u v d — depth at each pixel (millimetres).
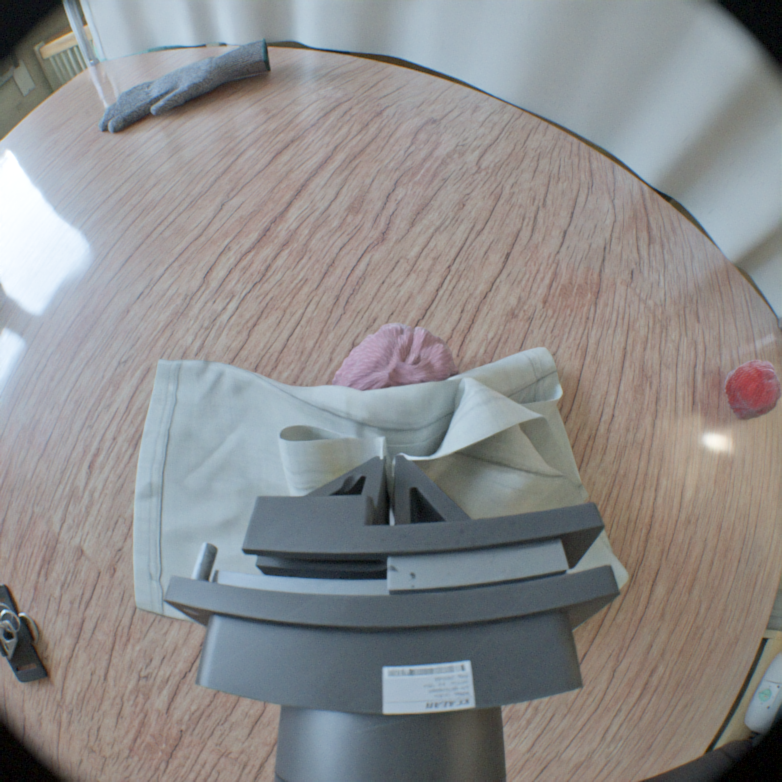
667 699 144
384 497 111
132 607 140
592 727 139
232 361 189
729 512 196
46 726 80
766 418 233
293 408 145
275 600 61
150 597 142
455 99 299
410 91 295
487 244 232
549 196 261
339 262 214
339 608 60
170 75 245
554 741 136
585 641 161
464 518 101
